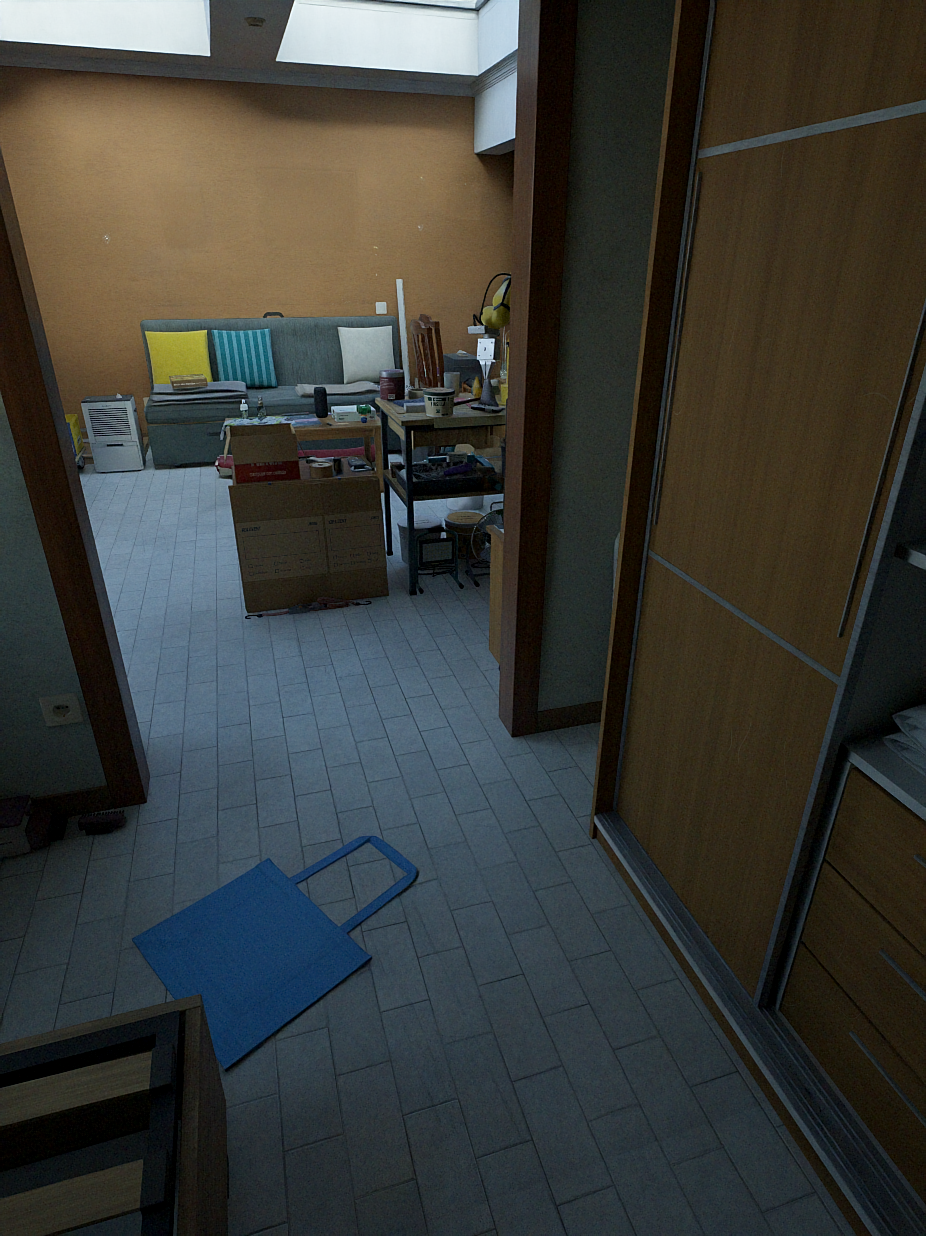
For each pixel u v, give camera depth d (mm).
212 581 3326
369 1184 1168
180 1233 857
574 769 2113
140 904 1669
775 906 1259
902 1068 1081
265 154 5206
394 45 4867
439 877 1744
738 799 1321
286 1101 1282
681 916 1544
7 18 4280
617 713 1699
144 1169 888
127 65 4757
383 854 1808
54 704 1787
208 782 2056
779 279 1062
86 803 1924
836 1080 1223
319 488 2969
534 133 1556
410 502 3009
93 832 1855
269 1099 1285
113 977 1501
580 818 1929
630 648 1627
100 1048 1041
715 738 1366
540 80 1515
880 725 1133
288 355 5604
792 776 1173
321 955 1544
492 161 5644
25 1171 1138
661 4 1531
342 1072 1327
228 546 3727
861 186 910
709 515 1295
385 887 1716
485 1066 1338
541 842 1849
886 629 1044
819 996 1236
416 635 2858
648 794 1647
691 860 1505
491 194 5741
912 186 845
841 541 1013
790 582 1120
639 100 1597
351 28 4762
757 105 1061
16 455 1541
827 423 1010
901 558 969
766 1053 1274
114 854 1808
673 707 1495
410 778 2074
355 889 1710
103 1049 1043
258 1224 1120
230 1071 1329
